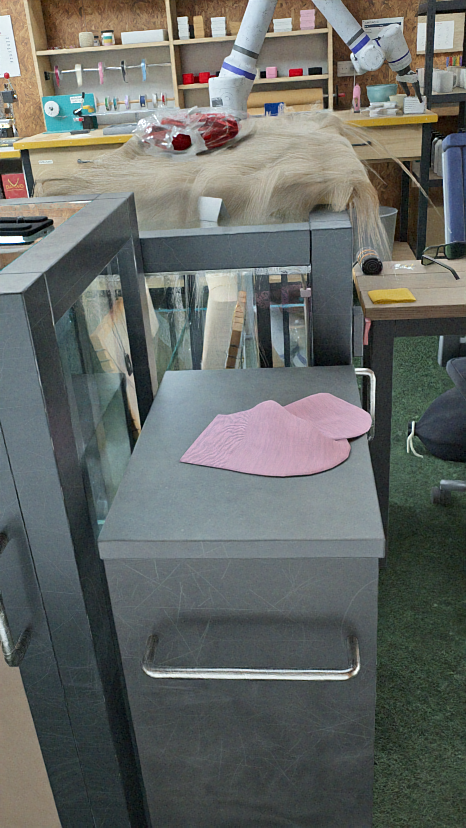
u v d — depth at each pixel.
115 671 0.644
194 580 0.562
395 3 3.737
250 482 0.610
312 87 3.933
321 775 0.650
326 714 0.615
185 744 0.646
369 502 0.572
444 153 1.872
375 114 3.412
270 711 0.619
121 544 0.550
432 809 1.284
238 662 0.597
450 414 2.245
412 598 1.770
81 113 3.844
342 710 0.612
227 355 0.986
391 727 1.441
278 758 0.645
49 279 0.503
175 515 0.574
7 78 3.783
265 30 3.184
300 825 0.683
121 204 0.710
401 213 4.150
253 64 3.246
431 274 1.732
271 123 1.496
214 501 0.588
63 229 0.614
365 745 0.628
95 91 4.032
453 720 1.441
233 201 0.859
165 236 0.789
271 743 0.637
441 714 1.453
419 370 2.951
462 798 1.294
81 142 3.474
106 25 3.892
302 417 0.694
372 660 0.584
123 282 0.774
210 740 0.641
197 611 0.576
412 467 2.295
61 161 3.550
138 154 1.282
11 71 4.028
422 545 1.951
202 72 3.808
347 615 0.565
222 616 0.576
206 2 3.805
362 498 0.577
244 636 0.584
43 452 0.505
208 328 1.294
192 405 0.752
